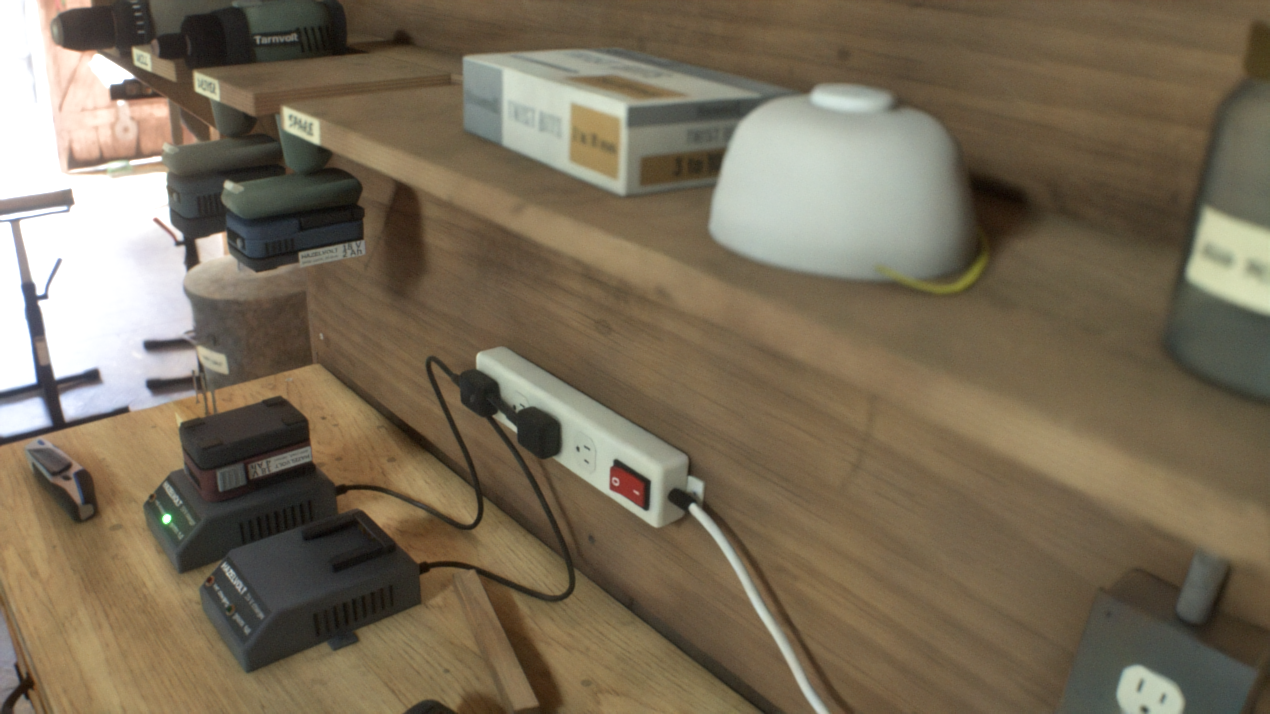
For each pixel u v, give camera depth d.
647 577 0.877
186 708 0.780
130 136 5.757
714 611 0.816
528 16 0.806
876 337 0.344
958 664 0.635
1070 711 0.528
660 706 0.823
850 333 0.347
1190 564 0.498
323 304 1.279
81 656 0.822
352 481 1.108
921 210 0.395
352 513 0.942
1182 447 0.282
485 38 0.860
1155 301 0.397
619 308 0.812
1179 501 0.268
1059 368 0.329
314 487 1.003
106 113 5.635
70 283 4.053
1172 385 0.322
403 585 0.901
